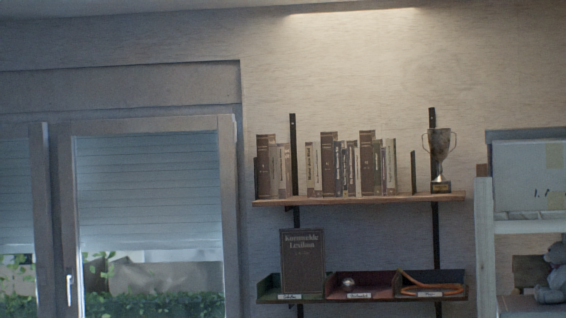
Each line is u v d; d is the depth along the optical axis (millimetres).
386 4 4709
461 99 4678
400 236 4739
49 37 4936
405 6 4698
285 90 4788
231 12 4810
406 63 4707
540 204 3037
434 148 4532
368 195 4531
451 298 4419
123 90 4926
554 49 4614
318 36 4758
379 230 4752
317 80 4766
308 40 4765
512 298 3224
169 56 4858
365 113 4741
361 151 4530
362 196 4537
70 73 4960
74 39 4919
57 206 5035
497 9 4642
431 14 4683
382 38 4718
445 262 4715
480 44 4658
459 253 4705
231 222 4855
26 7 4477
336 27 4745
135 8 4678
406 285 4720
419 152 4713
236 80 4849
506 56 4644
